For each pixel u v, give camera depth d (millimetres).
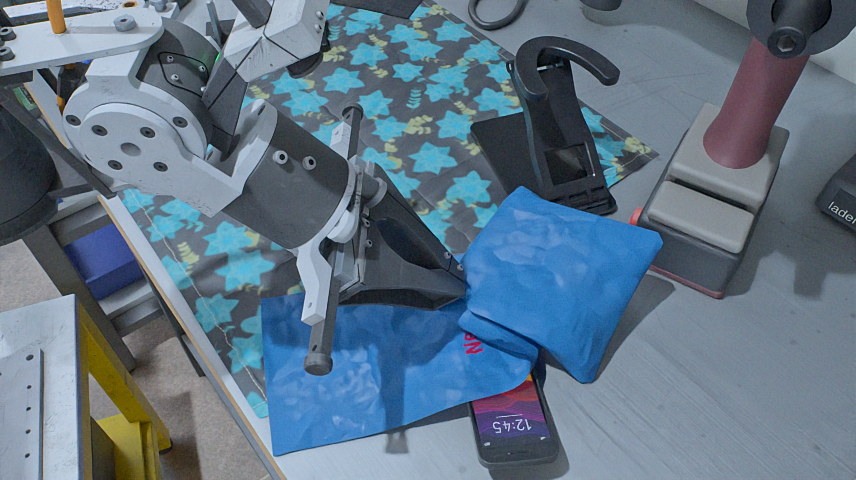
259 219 313
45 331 869
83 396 838
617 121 554
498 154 516
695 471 365
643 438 377
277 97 570
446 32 635
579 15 657
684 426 382
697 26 646
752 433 379
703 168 423
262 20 250
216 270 450
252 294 437
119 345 1279
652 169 518
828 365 408
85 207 1091
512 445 350
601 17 655
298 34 247
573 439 376
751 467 367
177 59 275
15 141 266
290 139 307
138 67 260
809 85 587
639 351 413
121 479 1067
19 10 293
